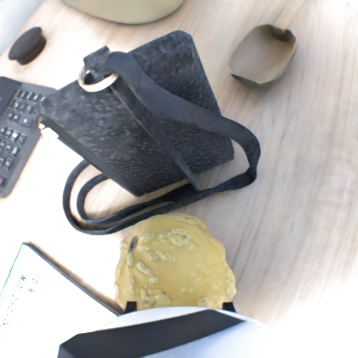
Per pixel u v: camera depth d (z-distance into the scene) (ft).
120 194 0.751
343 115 0.639
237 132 0.479
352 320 0.484
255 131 0.697
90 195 0.779
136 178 0.619
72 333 0.618
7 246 0.816
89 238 0.734
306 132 0.656
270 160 0.661
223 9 0.886
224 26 0.853
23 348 0.640
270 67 0.729
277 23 0.707
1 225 0.854
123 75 0.322
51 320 0.646
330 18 0.749
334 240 0.556
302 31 0.760
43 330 0.642
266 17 0.819
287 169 0.641
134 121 0.461
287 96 0.703
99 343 0.167
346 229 0.554
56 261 0.742
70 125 0.427
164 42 0.355
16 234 0.820
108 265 0.692
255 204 0.637
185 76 0.406
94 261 0.707
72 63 1.020
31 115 0.937
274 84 0.726
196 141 0.559
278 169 0.648
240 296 0.578
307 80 0.701
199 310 0.292
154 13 0.875
